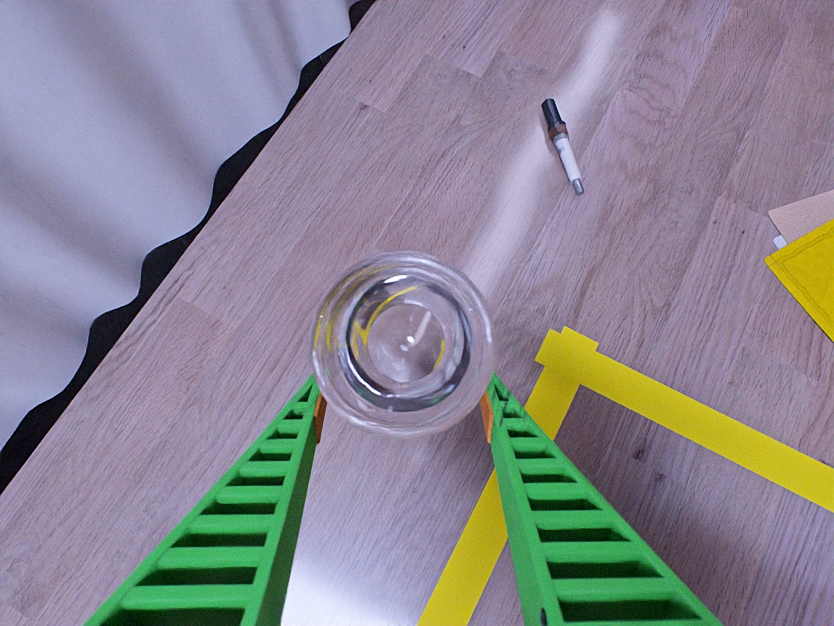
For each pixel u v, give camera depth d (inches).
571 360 15.03
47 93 10.67
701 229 16.28
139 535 13.80
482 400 6.91
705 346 15.09
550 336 15.27
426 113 17.88
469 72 18.39
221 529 4.67
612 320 15.40
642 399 14.64
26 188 11.62
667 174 16.92
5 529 13.91
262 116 17.28
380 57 18.69
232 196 17.00
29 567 13.61
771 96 17.80
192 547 4.74
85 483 14.25
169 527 13.84
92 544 13.75
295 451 5.57
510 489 5.27
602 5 19.24
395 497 13.96
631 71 18.26
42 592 13.41
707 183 16.79
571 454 14.22
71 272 13.46
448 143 17.48
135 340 15.51
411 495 13.97
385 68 18.53
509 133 17.55
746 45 18.52
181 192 15.32
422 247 16.28
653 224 16.37
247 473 5.34
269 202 16.90
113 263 14.75
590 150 17.27
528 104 17.91
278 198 16.94
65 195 12.78
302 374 15.08
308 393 6.73
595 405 14.63
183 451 14.46
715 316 15.37
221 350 15.36
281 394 14.91
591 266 15.96
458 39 18.87
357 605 13.17
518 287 15.79
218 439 14.55
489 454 14.27
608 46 18.63
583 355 15.07
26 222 11.61
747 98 17.80
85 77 11.08
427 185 16.98
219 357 15.29
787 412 14.46
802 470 13.95
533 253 16.14
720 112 17.64
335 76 18.46
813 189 16.64
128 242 15.44
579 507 5.21
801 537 13.45
